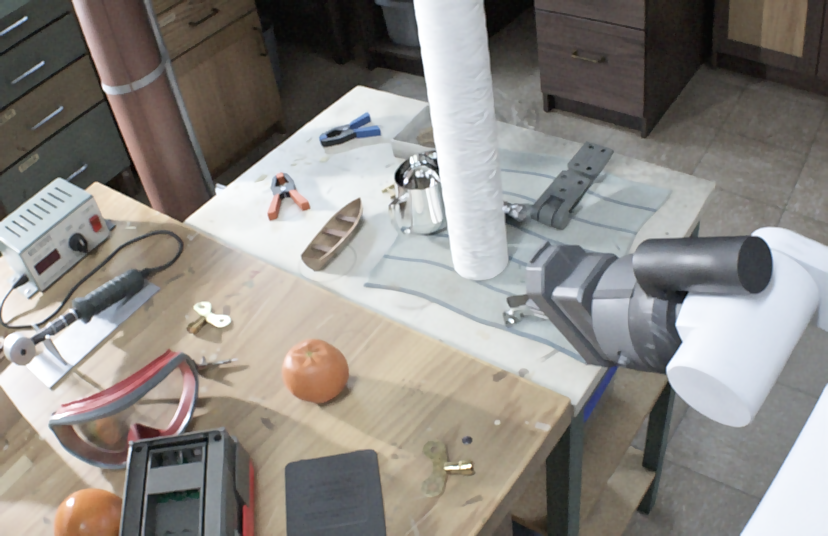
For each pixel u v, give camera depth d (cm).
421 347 77.9
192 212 115.4
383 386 74.8
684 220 89.6
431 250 91.6
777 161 220.2
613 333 54.0
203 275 91.1
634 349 52.5
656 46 221.8
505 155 104.0
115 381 79.7
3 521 66.8
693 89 255.9
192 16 216.9
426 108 111.7
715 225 202.9
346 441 70.4
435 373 75.1
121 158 241.8
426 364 76.1
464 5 65.7
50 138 217.3
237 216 102.4
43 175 218.6
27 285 94.3
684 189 93.9
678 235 87.8
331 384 71.5
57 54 209.3
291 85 295.6
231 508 59.8
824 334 168.8
